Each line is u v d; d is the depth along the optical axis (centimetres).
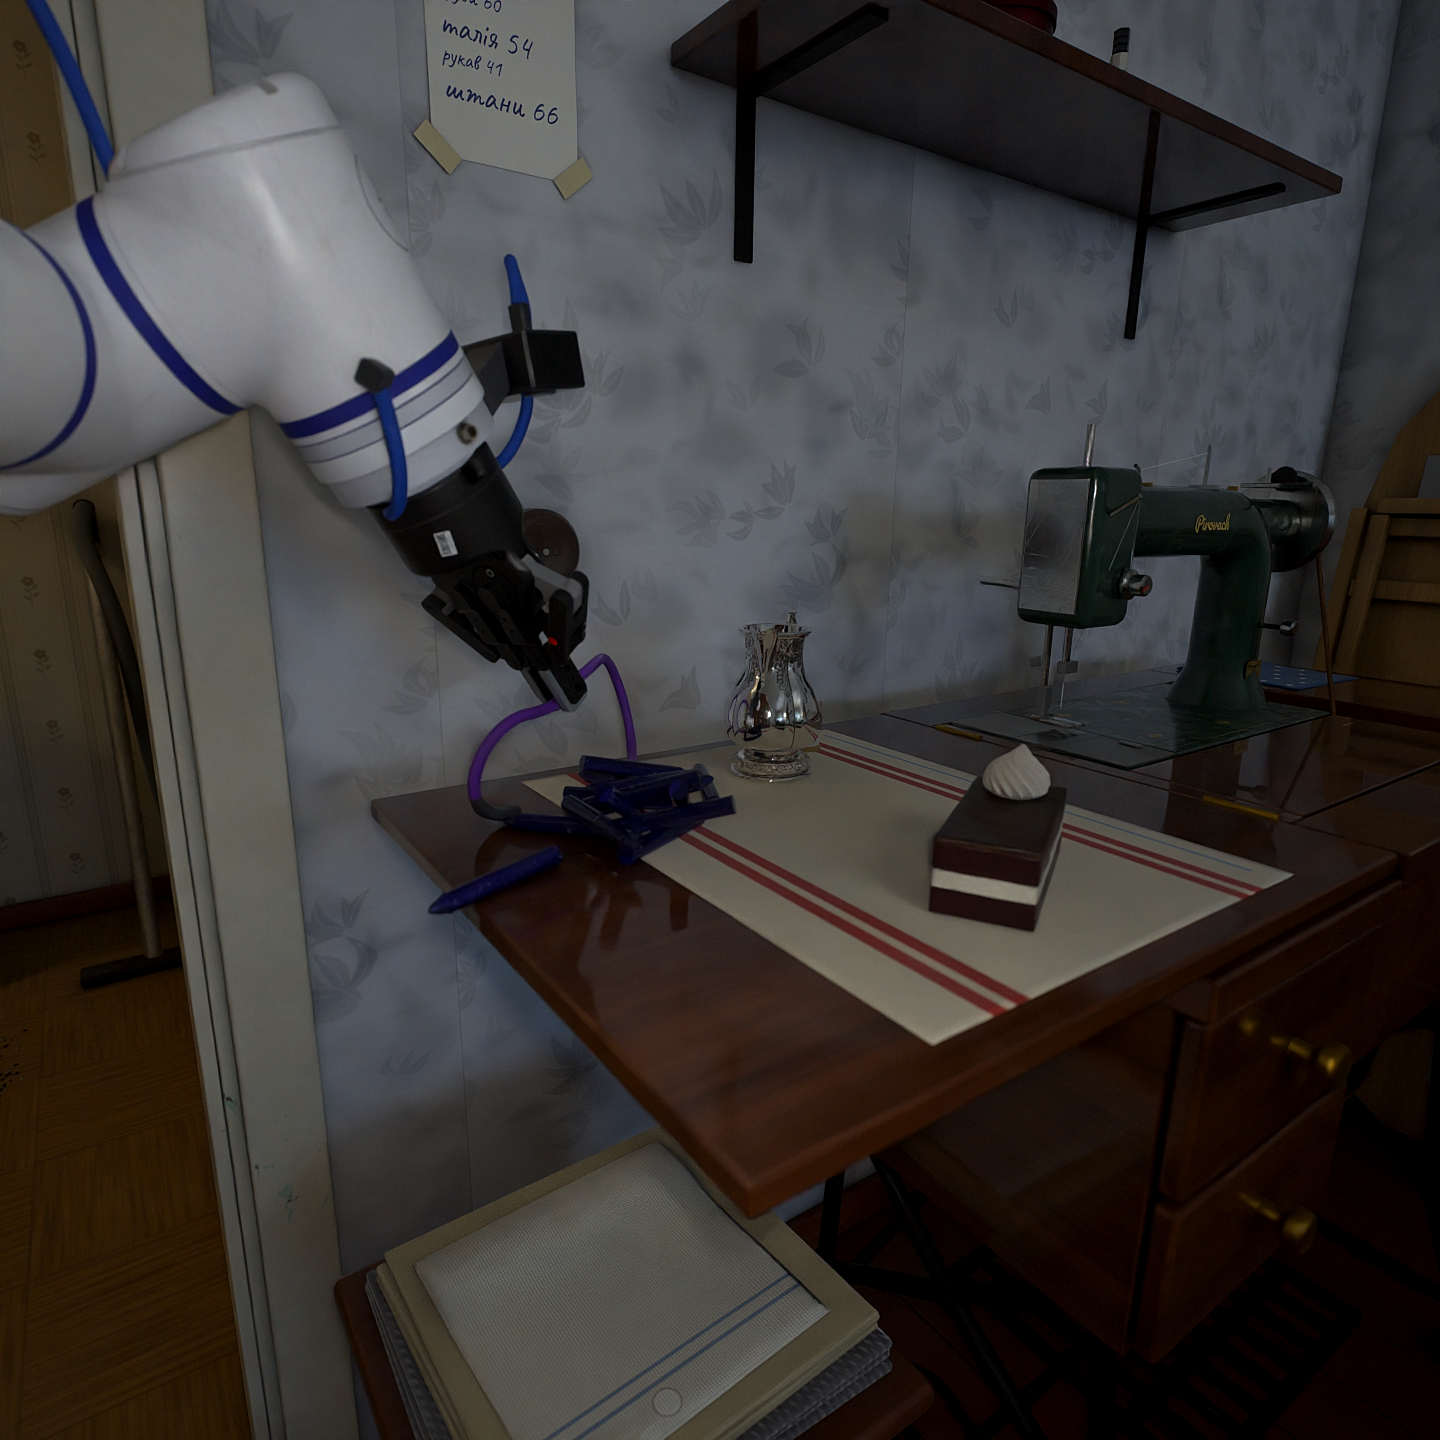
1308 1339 92.6
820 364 91.9
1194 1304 50.4
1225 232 127.4
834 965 40.4
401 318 42.0
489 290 71.8
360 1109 80.0
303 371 41.1
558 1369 53.7
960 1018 36.3
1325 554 160.2
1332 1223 114.2
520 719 54.7
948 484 106.1
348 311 40.3
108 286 37.6
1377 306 149.3
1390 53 142.8
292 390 41.8
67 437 36.8
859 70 76.6
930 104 82.9
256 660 66.8
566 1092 92.6
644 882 49.0
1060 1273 52.9
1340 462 156.5
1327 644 96.2
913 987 38.6
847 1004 37.3
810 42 72.1
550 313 75.0
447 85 66.9
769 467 90.9
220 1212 78.2
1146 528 77.3
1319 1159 57.7
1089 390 117.4
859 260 92.0
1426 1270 117.3
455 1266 59.8
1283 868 52.0
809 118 85.2
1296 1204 57.0
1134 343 120.7
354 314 40.5
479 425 46.6
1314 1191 58.5
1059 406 114.6
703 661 91.2
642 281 79.1
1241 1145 49.4
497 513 49.0
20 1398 98.4
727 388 86.2
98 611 193.9
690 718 91.8
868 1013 36.6
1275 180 100.9
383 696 73.7
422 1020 81.7
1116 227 113.7
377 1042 79.6
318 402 42.0
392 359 42.0
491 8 67.5
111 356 37.5
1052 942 42.8
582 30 71.8
